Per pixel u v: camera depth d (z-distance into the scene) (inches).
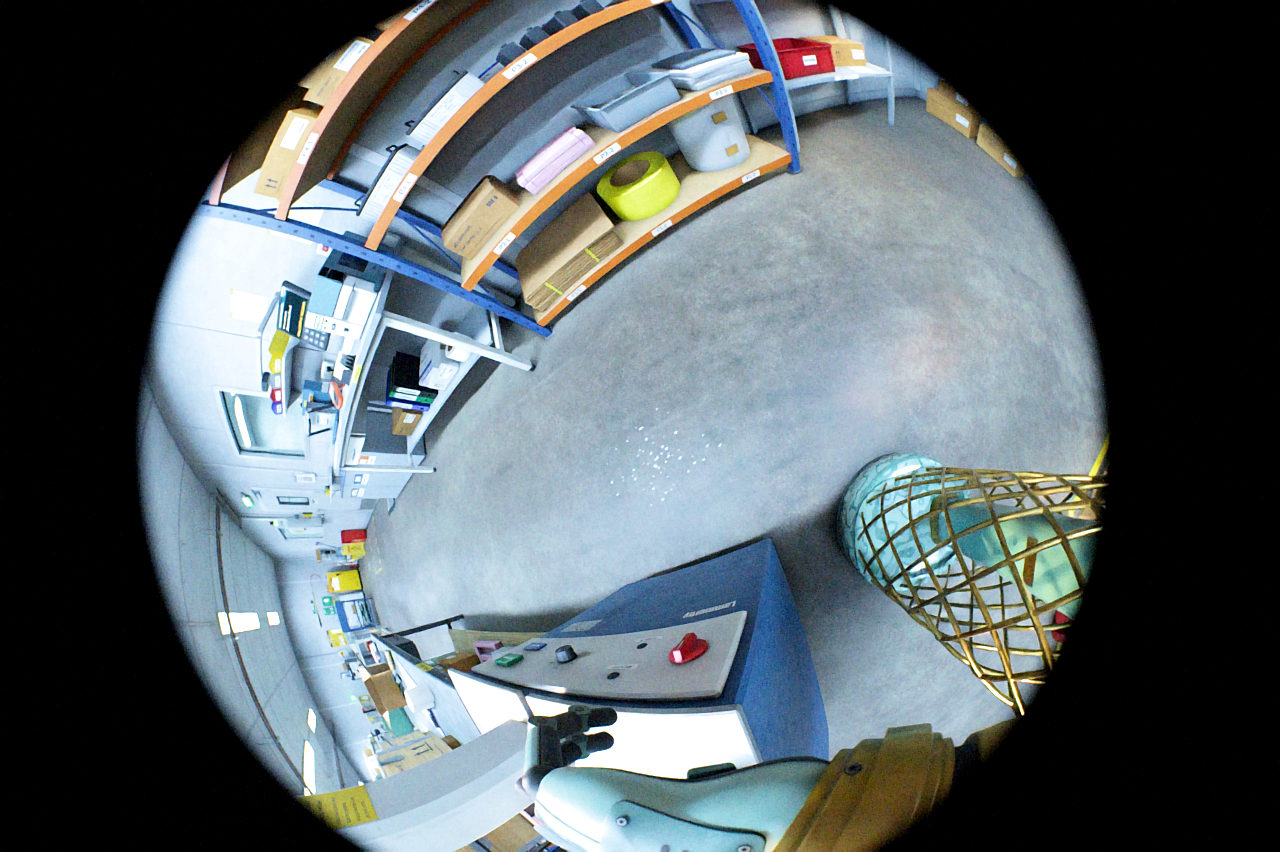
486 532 61.45
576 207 42.12
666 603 21.50
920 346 21.72
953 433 18.99
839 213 26.40
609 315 47.32
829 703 21.75
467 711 13.37
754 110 27.14
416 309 51.66
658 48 14.00
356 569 222.30
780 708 8.54
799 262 30.74
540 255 45.27
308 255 23.13
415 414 65.30
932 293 19.64
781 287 32.31
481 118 21.10
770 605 14.81
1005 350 12.35
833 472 28.07
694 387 38.43
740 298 35.48
